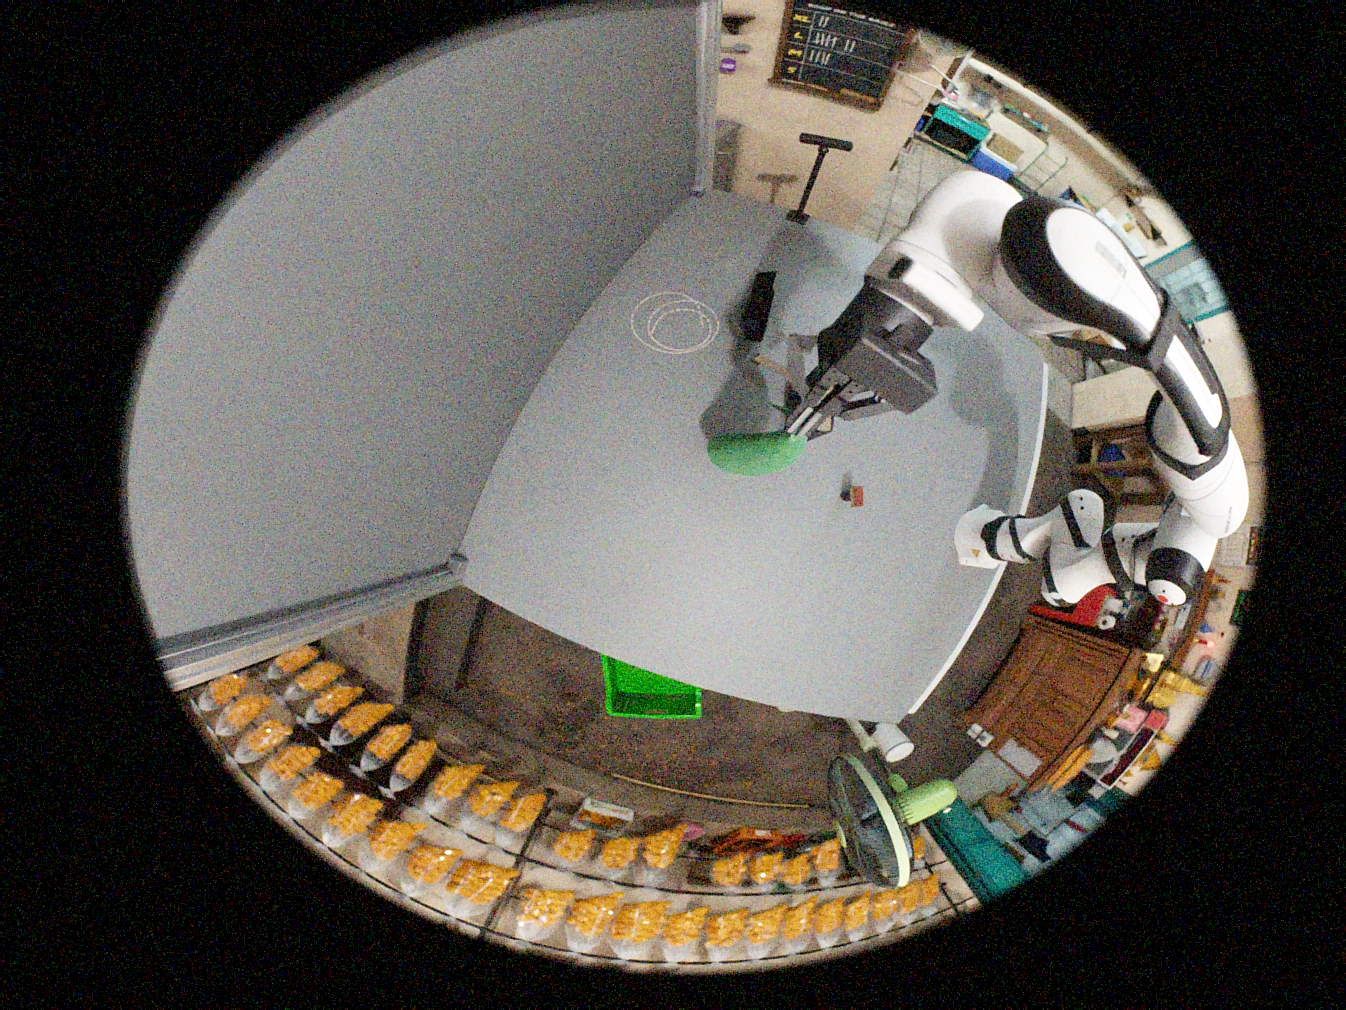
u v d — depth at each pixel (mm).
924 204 163
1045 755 612
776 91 477
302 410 226
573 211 456
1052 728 717
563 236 490
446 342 415
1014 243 101
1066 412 1523
